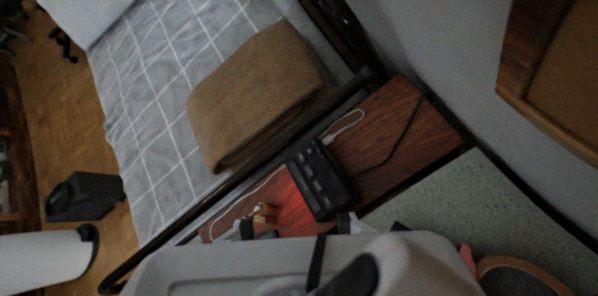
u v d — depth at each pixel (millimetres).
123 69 1492
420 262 99
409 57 623
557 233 503
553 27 159
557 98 207
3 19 2382
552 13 148
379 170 658
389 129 665
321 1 541
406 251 100
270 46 880
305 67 829
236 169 957
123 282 1069
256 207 776
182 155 1194
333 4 530
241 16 1198
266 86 857
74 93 2761
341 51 1607
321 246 204
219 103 913
